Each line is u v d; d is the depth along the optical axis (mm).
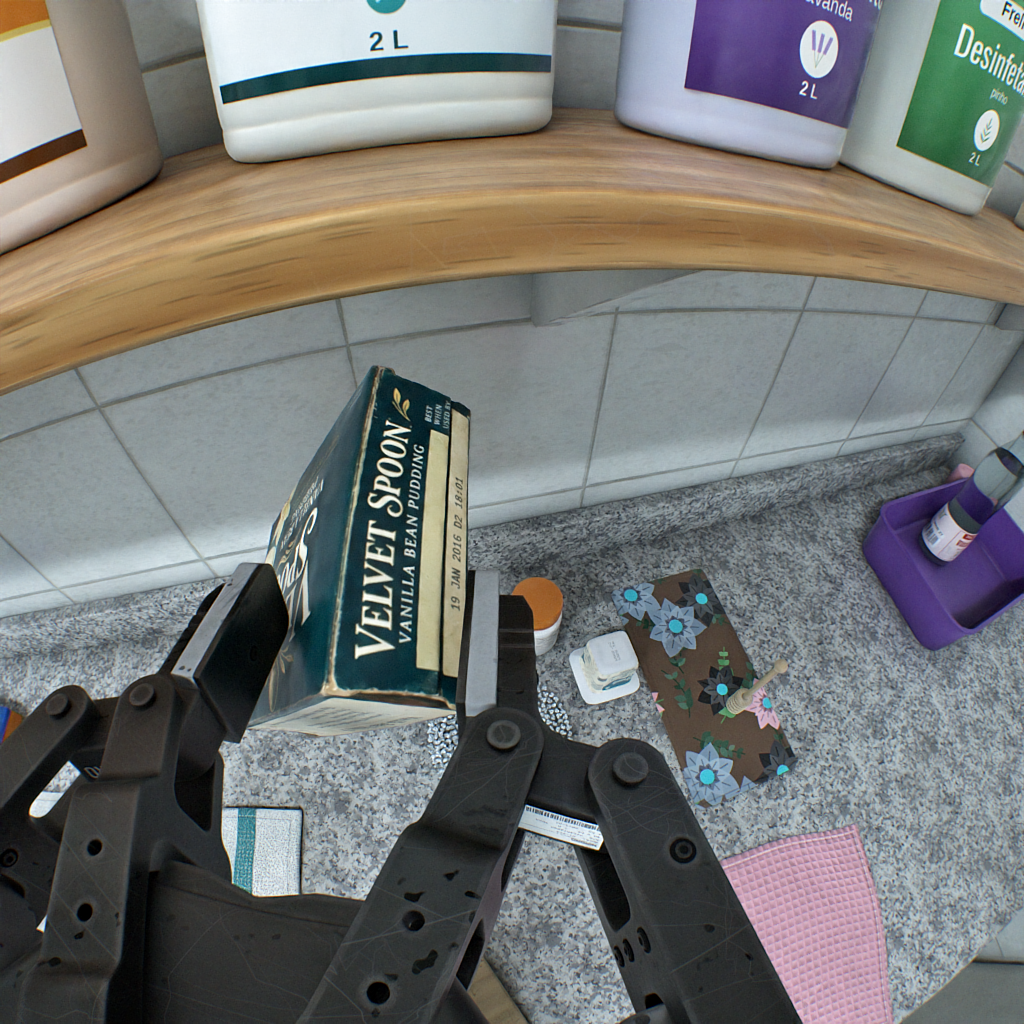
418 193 81
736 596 538
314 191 87
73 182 97
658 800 59
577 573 558
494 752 66
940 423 618
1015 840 313
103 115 93
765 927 311
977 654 468
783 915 316
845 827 361
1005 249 134
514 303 326
